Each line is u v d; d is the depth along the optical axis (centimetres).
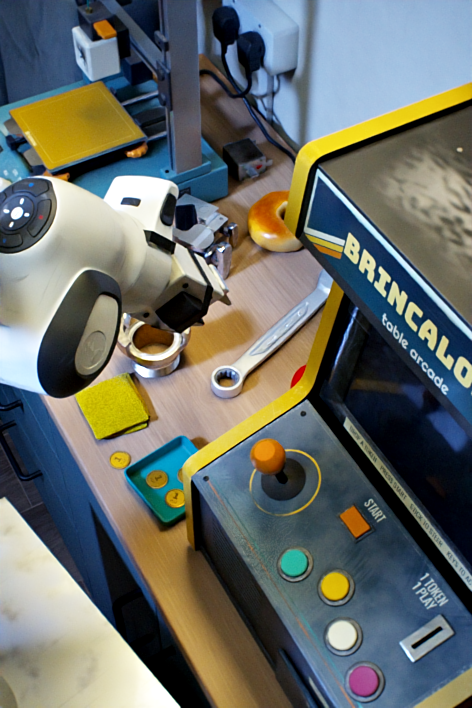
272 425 95.3
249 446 94.9
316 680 86.4
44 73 182.2
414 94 119.7
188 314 99.3
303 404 95.5
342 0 125.6
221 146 150.2
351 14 125.1
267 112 154.8
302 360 124.2
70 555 195.4
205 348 125.5
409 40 116.3
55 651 108.0
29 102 147.6
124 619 147.7
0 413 199.8
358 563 86.4
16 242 79.1
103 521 125.8
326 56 134.5
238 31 145.5
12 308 81.3
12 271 80.2
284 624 85.6
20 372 82.5
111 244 84.6
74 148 134.8
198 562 106.9
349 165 72.3
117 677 106.1
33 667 106.9
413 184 71.0
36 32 177.5
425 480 85.2
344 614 84.6
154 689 105.3
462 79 110.4
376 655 82.3
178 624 102.5
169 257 93.3
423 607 83.1
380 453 89.9
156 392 121.2
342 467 91.2
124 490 112.6
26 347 81.2
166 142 141.6
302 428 94.3
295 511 90.4
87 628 109.6
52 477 159.5
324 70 136.4
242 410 119.4
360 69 128.2
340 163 72.5
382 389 87.2
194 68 123.4
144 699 104.6
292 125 151.4
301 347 125.5
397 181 71.2
